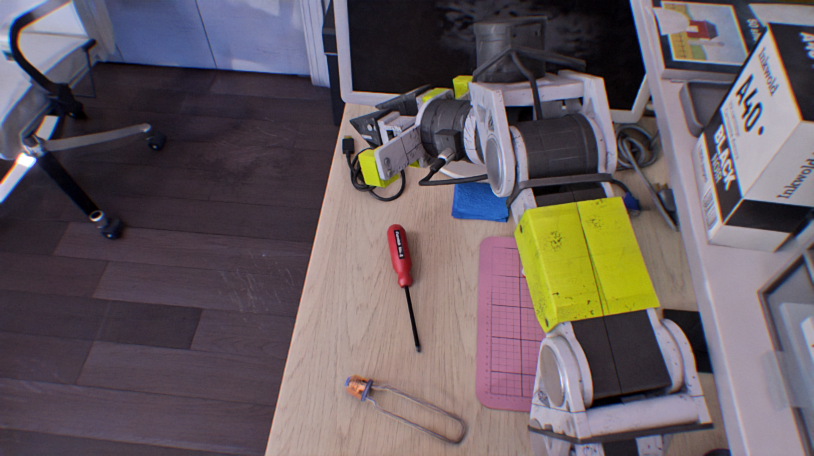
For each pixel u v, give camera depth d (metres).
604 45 0.837
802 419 0.318
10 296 1.688
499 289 0.848
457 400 0.755
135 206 1.881
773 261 0.383
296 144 2.042
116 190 1.921
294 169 1.973
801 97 0.309
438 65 0.890
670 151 0.449
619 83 0.881
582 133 0.395
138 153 2.018
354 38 0.870
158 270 1.739
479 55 0.461
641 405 0.333
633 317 0.355
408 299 0.828
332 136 2.065
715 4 0.531
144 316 1.649
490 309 0.829
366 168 0.508
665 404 0.333
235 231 1.822
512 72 0.447
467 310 0.832
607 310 0.355
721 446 0.721
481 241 0.902
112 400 1.508
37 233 1.819
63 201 1.894
